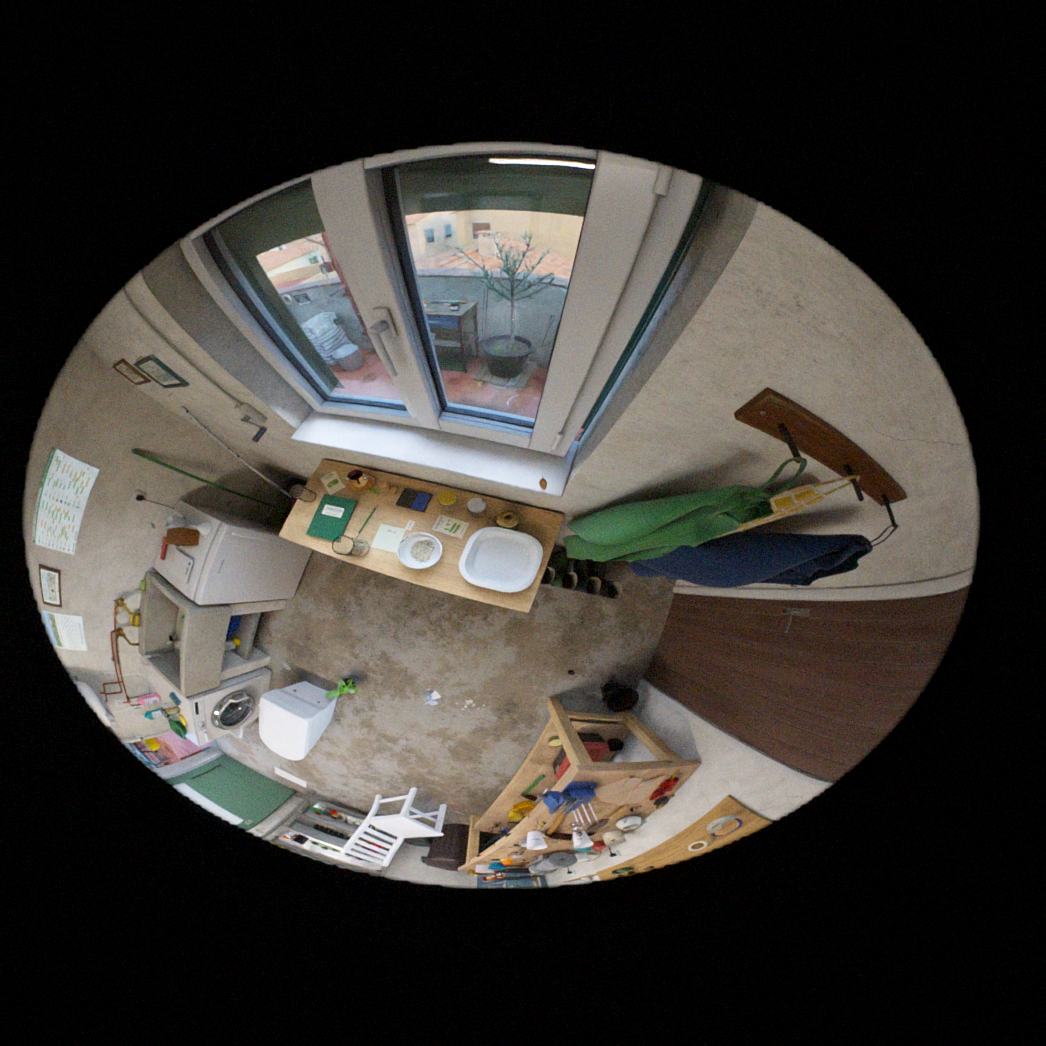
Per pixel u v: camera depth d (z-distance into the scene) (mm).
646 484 577
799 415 211
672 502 409
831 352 117
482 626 1665
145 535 838
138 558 792
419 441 746
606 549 663
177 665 822
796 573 404
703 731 783
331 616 1646
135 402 548
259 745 1164
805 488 303
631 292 219
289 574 1548
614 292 215
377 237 161
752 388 225
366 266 214
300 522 946
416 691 1502
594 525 675
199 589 879
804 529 500
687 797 462
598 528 644
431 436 751
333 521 932
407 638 1624
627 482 596
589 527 701
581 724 1240
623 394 398
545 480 712
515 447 744
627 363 428
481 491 990
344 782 1126
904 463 150
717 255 102
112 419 454
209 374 437
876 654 284
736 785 342
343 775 1161
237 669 1153
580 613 1699
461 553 926
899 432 123
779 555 423
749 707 670
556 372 394
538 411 524
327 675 1501
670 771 614
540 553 882
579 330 294
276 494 1870
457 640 1631
